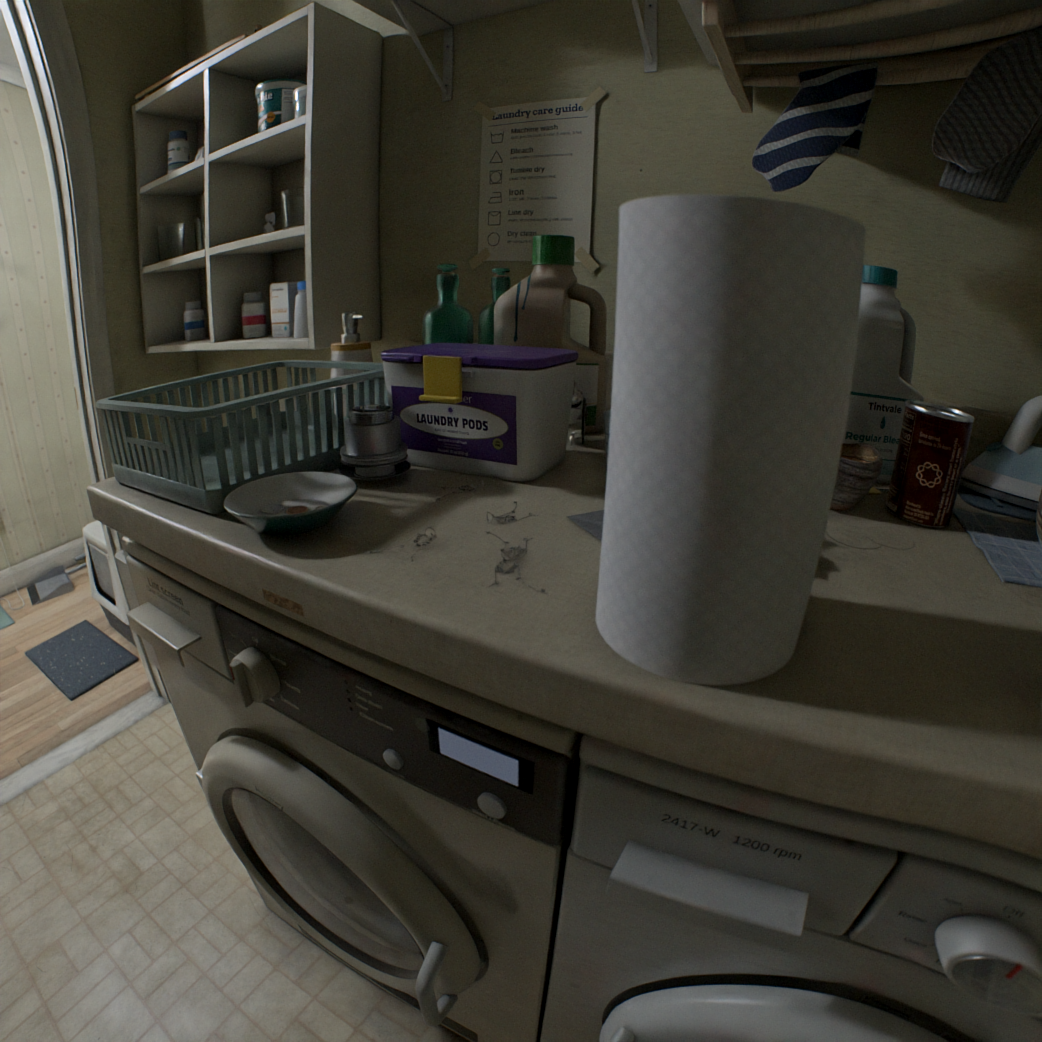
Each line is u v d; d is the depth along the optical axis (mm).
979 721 234
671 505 258
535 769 369
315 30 720
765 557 253
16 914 840
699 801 320
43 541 2167
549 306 716
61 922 836
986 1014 262
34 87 895
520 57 758
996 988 226
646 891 314
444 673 347
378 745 454
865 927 281
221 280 1056
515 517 494
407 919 484
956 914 247
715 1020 337
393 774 468
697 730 271
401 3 687
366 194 945
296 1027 731
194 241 1257
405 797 472
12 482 1983
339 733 479
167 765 1291
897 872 261
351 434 552
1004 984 223
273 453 674
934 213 575
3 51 1530
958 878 241
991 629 313
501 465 577
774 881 305
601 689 292
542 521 486
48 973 758
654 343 242
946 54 480
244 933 889
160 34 1025
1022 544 444
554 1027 546
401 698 415
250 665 482
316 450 580
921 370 658
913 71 448
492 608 354
